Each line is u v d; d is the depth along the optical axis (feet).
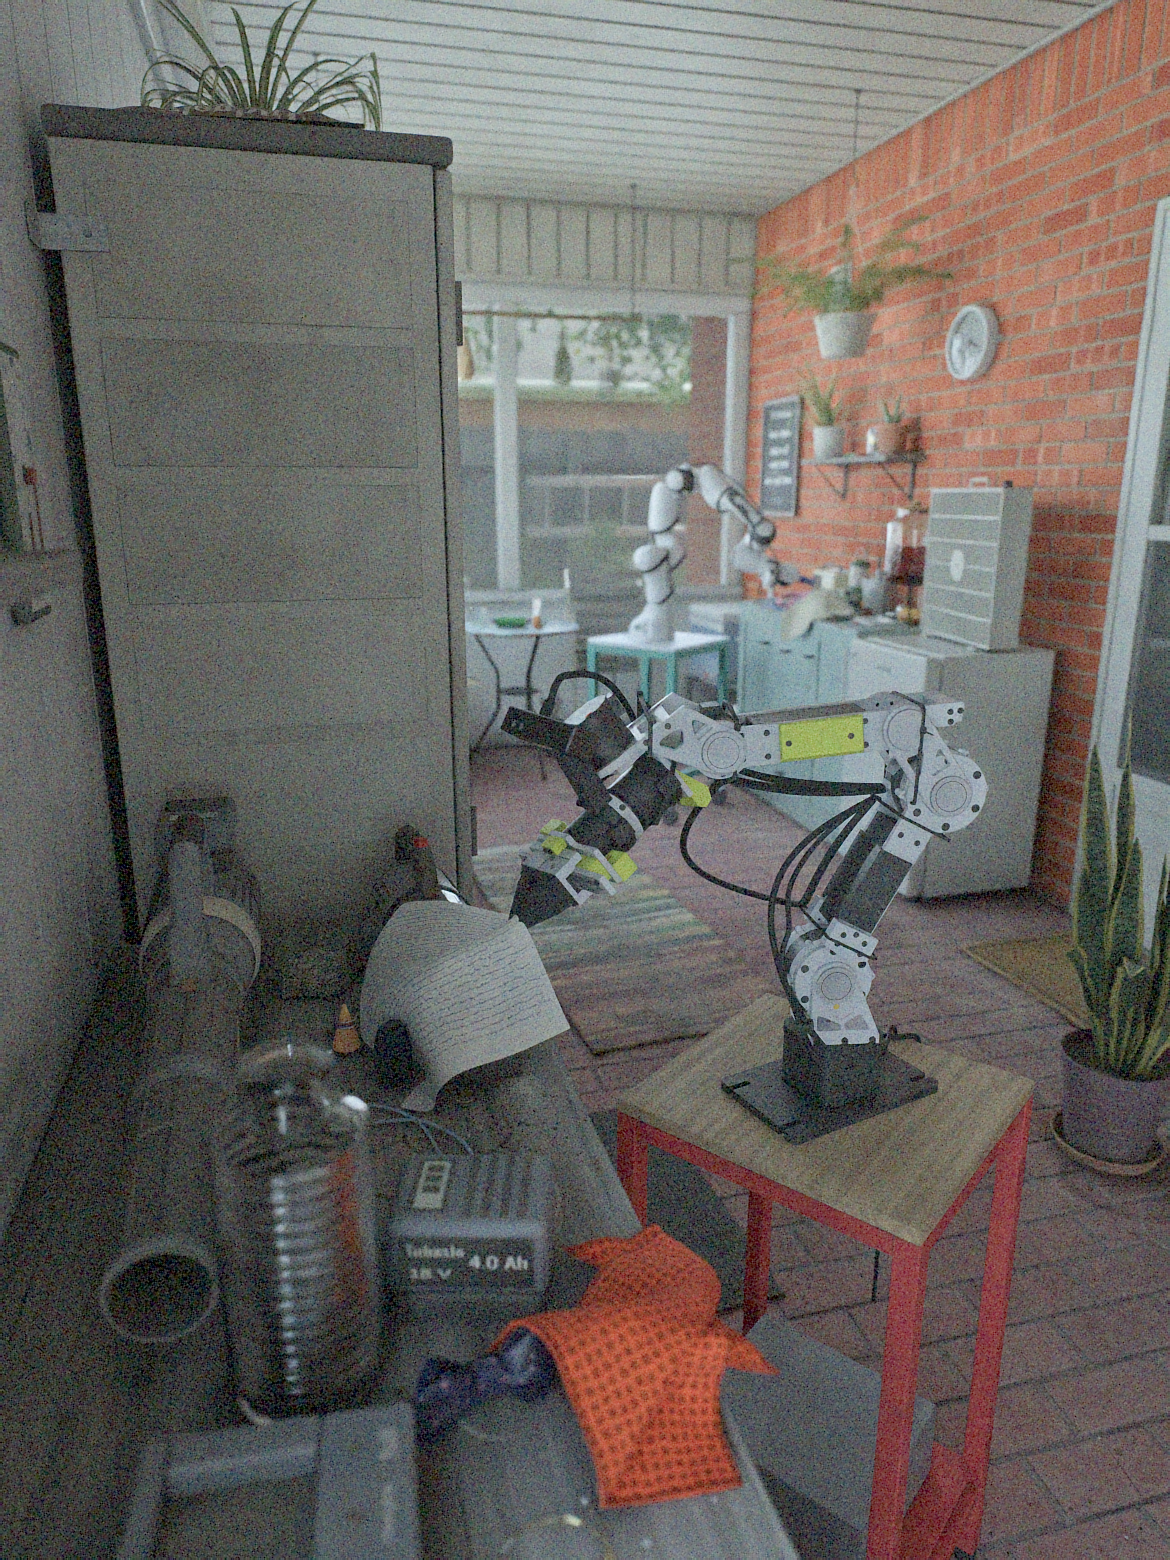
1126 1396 5.260
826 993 3.592
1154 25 9.447
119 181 3.667
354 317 3.957
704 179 15.488
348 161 3.831
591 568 18.487
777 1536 1.816
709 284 17.588
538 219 16.659
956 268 12.467
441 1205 2.267
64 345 3.965
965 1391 5.293
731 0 9.862
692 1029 8.807
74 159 3.618
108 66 5.545
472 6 10.000
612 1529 1.828
